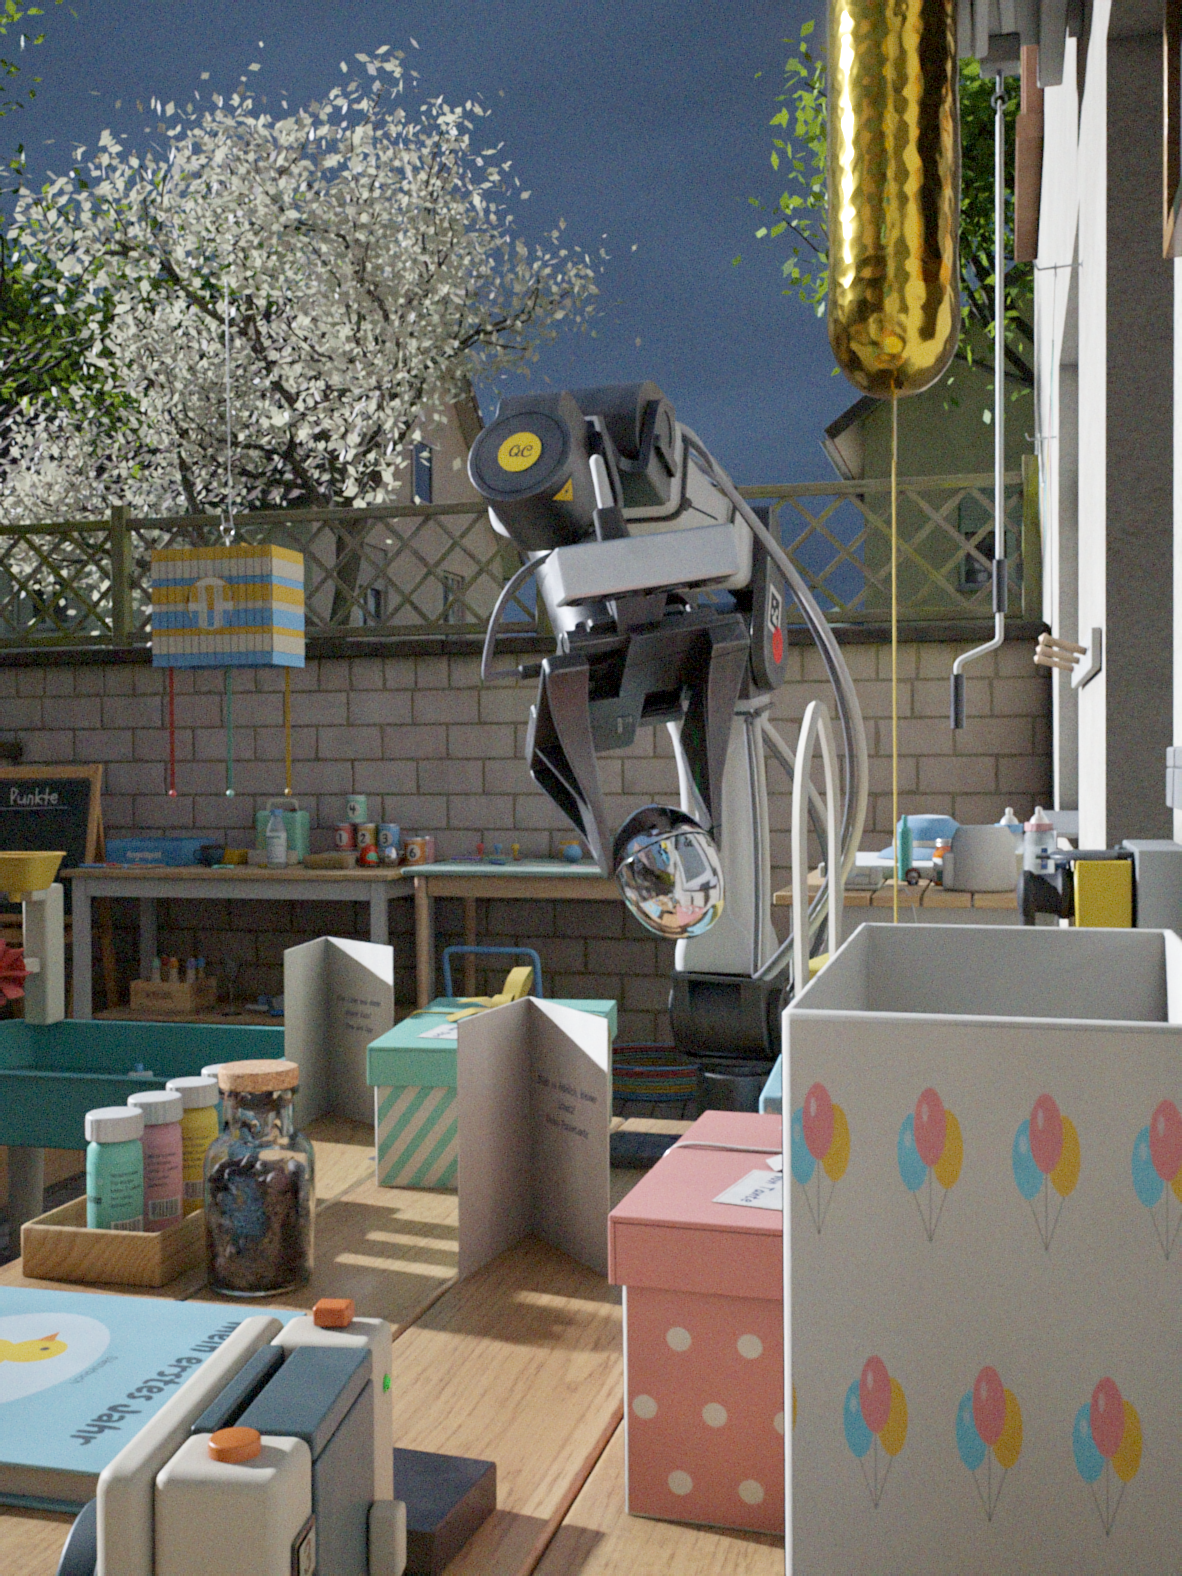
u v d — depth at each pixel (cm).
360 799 570.0
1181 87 125.7
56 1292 85.9
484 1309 87.8
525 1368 79.3
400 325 856.5
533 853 567.6
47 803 586.3
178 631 376.6
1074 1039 34.3
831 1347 35.8
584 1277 93.1
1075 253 351.1
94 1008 615.3
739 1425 62.3
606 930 561.2
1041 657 298.0
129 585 620.9
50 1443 66.8
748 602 112.1
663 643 81.6
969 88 1183.5
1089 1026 34.2
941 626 524.9
